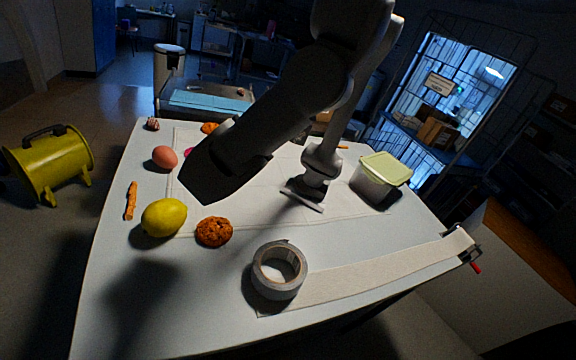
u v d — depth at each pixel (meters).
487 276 1.172
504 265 1.090
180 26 4.418
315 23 0.201
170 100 0.788
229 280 0.401
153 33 4.578
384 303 0.920
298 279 0.392
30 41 1.597
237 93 1.165
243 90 1.138
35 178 0.940
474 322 1.254
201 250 0.428
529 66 2.064
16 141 1.340
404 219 0.749
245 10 4.901
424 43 3.505
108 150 1.659
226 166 0.289
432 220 0.808
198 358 0.729
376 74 4.029
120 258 0.356
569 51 1.710
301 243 0.526
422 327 1.345
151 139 0.639
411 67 3.784
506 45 2.275
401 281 0.528
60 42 2.060
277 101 0.231
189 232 0.449
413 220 0.764
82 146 1.182
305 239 0.540
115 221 0.405
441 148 1.454
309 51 0.201
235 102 1.057
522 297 1.015
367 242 0.601
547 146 1.965
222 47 3.553
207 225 0.455
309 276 0.462
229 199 0.559
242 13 4.956
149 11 3.904
